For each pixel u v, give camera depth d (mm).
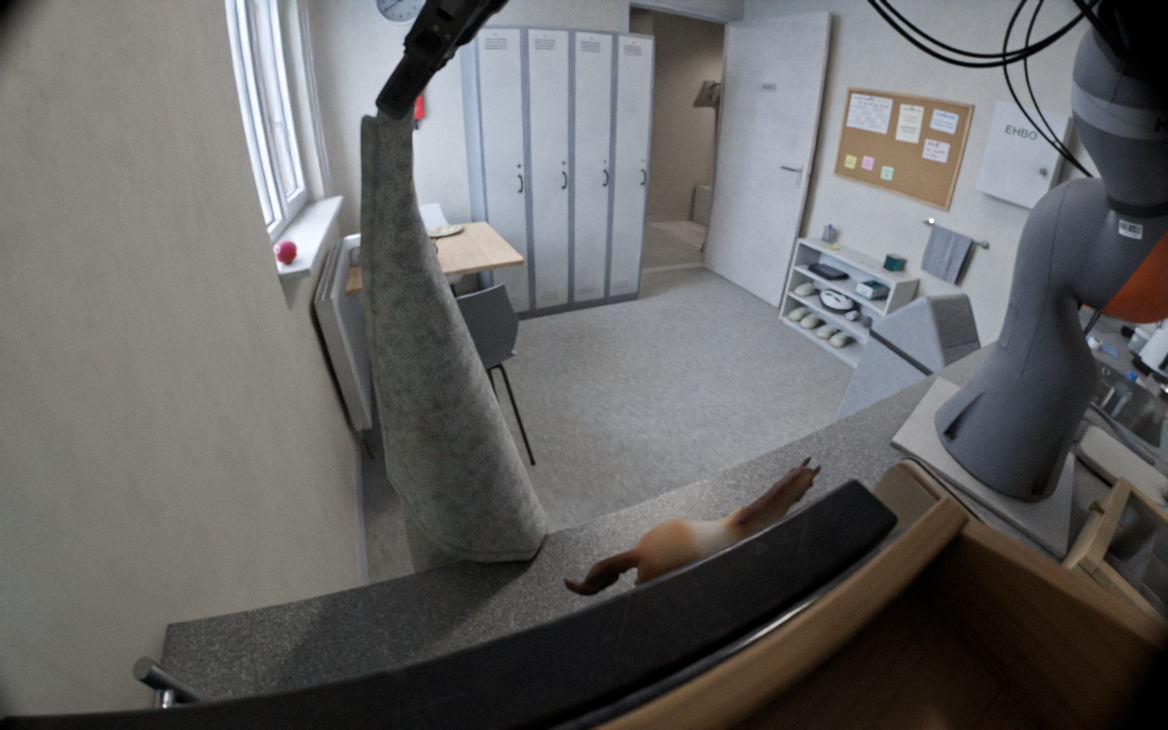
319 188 2081
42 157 241
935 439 548
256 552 624
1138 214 221
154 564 354
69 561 233
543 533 443
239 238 825
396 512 1571
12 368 211
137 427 387
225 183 755
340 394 1732
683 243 4384
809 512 150
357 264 1740
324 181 2168
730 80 2808
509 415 2062
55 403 259
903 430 571
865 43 1863
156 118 462
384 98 225
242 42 1126
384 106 233
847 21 1901
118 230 382
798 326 2733
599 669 108
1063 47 938
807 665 70
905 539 91
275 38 1512
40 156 238
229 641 330
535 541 430
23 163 216
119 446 346
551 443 1900
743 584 128
